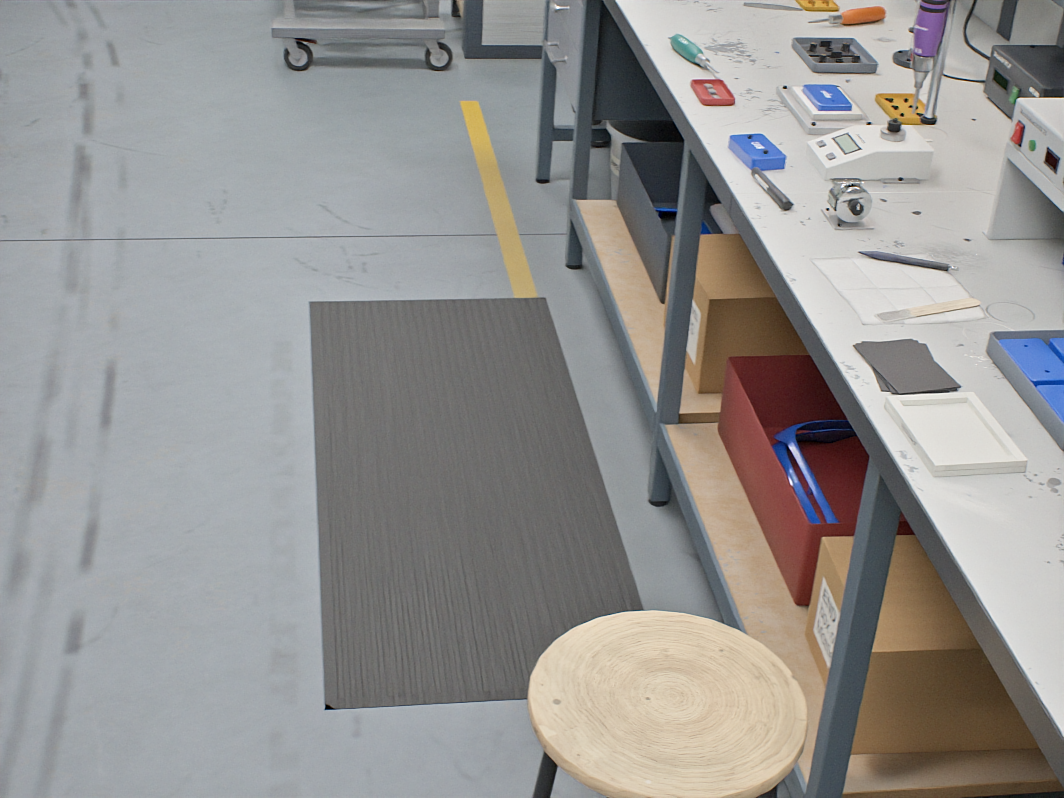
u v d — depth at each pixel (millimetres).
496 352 3773
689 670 1844
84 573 2973
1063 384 1908
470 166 4761
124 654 2782
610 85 3991
